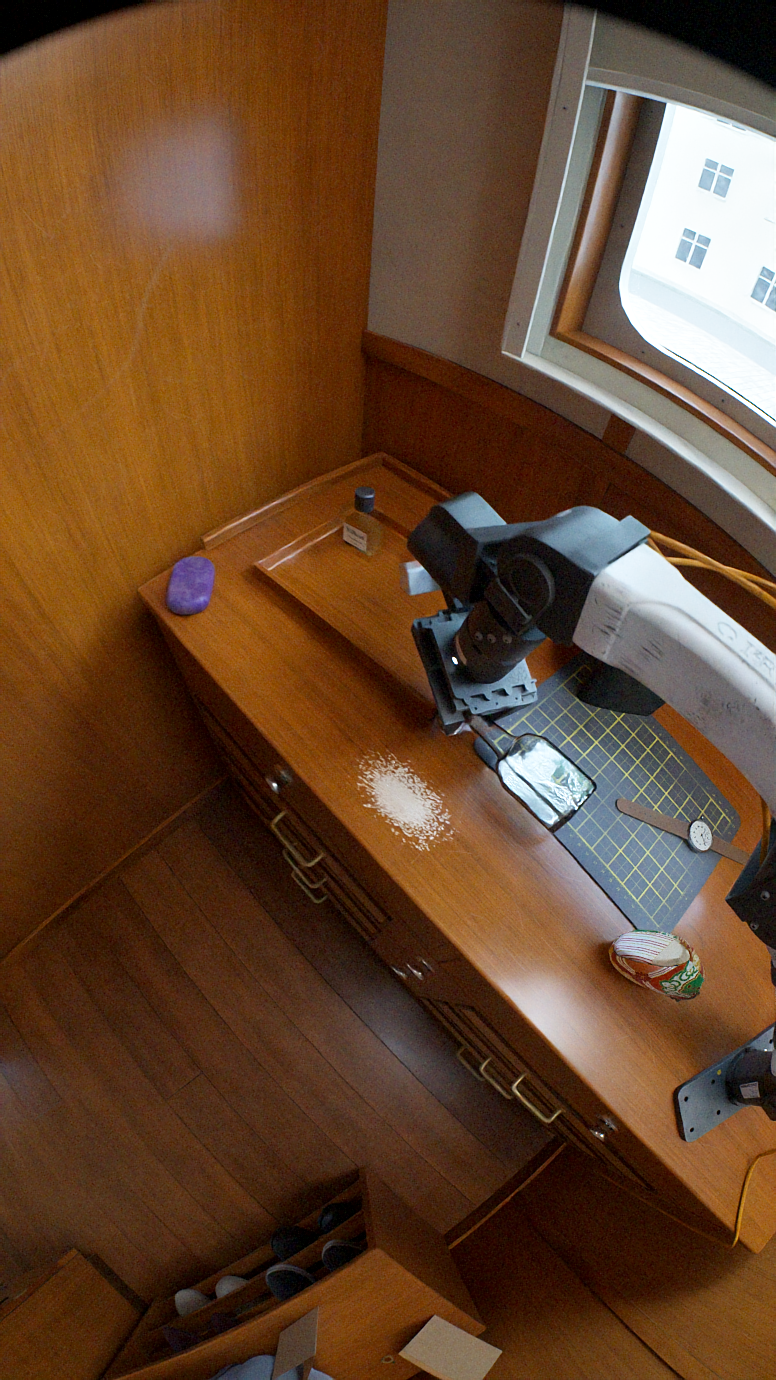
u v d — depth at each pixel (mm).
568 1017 430
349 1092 1119
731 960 449
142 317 343
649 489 424
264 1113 1089
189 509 625
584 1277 543
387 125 207
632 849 490
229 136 176
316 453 693
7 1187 923
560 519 256
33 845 922
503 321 394
